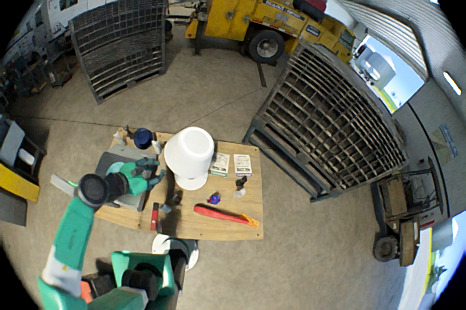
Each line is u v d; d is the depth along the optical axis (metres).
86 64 0.992
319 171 1.534
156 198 0.645
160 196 0.657
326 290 1.156
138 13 1.014
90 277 0.426
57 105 1.260
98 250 0.816
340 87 0.792
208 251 1.236
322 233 1.633
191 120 1.951
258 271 1.228
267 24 2.410
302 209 1.748
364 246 1.654
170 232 0.587
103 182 0.203
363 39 6.608
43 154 0.856
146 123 1.729
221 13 2.039
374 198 2.360
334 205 1.923
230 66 2.974
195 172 0.491
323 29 2.403
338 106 0.926
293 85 1.051
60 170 0.965
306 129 1.276
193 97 2.178
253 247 1.366
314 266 1.356
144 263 0.395
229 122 2.116
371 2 1.977
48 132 1.016
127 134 0.713
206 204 0.708
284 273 1.259
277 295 1.086
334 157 1.229
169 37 3.075
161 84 2.152
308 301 1.051
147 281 0.276
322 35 2.586
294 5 2.028
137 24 1.158
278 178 1.883
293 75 1.022
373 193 2.427
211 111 2.128
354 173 1.145
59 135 1.123
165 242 1.057
